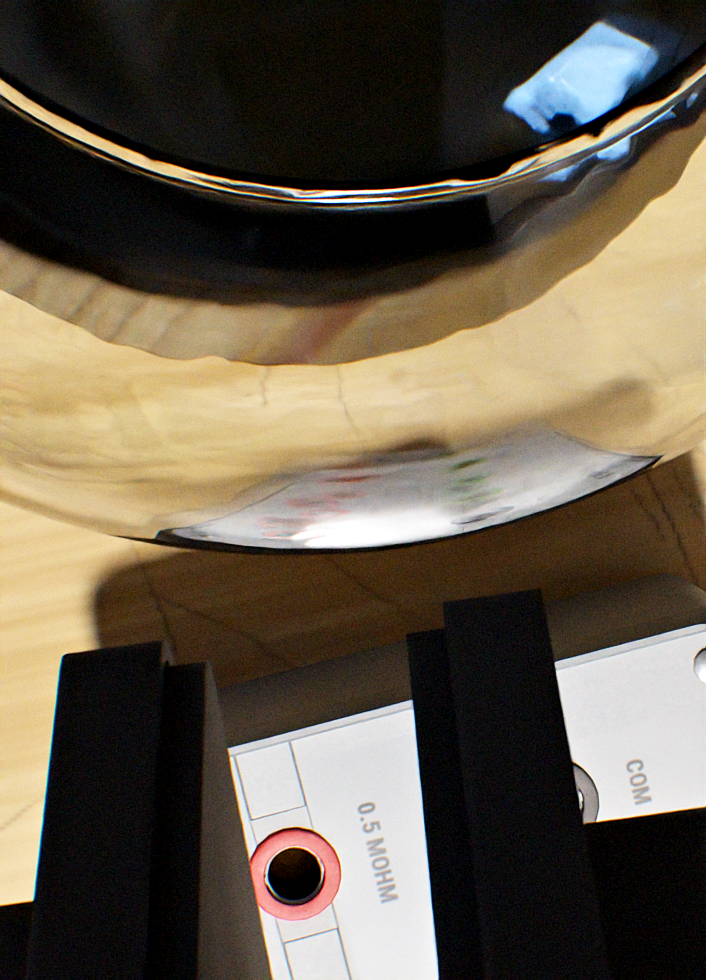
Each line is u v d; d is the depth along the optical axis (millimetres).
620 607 446
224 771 137
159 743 128
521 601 134
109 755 126
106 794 124
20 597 457
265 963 145
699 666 426
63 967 113
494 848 117
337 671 450
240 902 136
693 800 429
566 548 470
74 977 112
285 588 463
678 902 125
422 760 126
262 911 422
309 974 424
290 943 423
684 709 428
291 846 421
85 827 122
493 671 129
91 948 114
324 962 424
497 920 113
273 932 422
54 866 119
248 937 138
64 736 128
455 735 127
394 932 425
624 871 128
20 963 127
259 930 144
